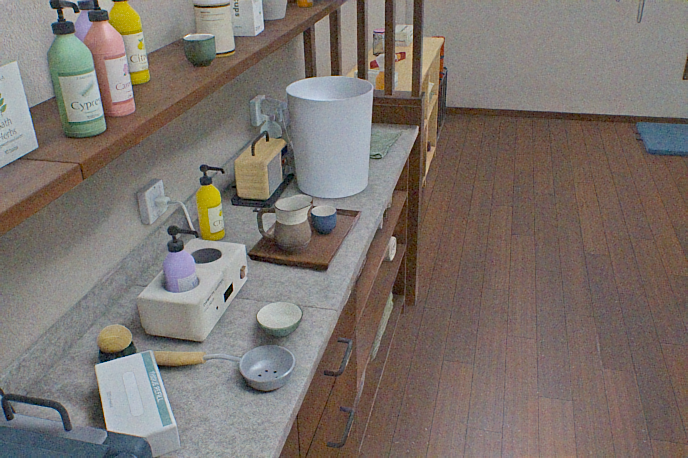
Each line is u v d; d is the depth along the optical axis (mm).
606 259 3261
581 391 2428
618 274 3136
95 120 1013
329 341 1460
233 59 1453
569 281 3092
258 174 1855
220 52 1466
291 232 1587
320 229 1703
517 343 2688
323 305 1444
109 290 1444
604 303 2925
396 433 2265
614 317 2830
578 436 2233
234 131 2070
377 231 2322
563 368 2544
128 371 1178
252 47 1556
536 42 4956
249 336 1351
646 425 2270
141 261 1565
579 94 5051
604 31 4807
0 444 825
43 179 872
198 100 1256
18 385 1187
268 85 2326
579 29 4842
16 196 825
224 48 1467
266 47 1579
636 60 4844
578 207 3783
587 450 2177
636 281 3078
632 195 3908
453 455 2172
